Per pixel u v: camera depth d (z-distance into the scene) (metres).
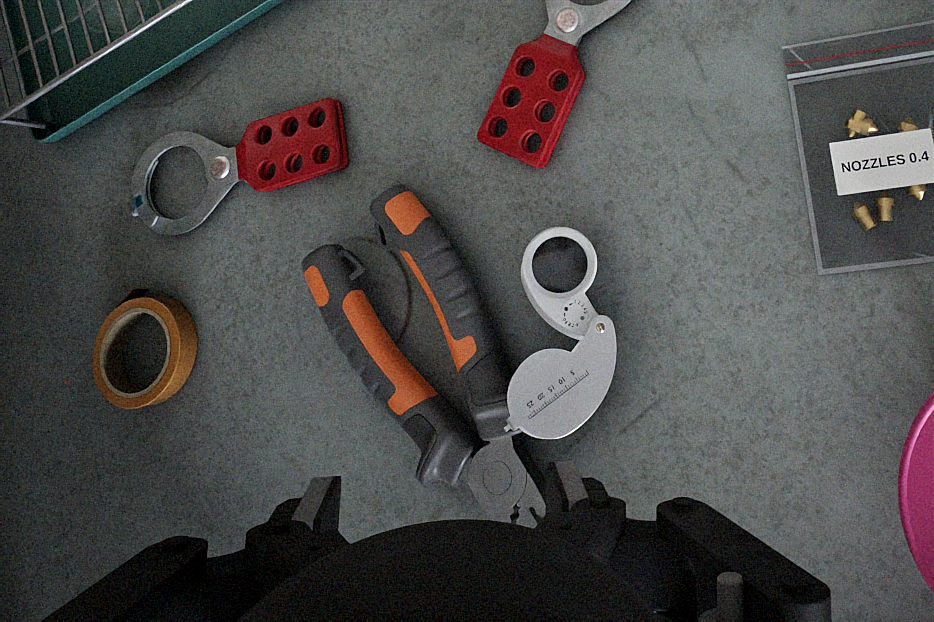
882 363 0.360
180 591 0.169
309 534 0.172
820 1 0.402
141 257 0.463
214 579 0.176
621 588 0.119
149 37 0.494
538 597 0.101
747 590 0.162
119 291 0.461
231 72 0.476
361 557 0.112
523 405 0.351
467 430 0.385
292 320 0.432
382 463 0.403
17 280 0.480
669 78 0.412
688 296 0.386
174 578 0.167
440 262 0.397
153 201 0.469
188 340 0.437
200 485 0.424
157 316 0.438
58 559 0.434
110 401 0.434
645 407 0.380
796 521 0.354
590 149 0.414
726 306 0.381
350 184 0.442
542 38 0.425
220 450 0.425
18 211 0.491
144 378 0.445
